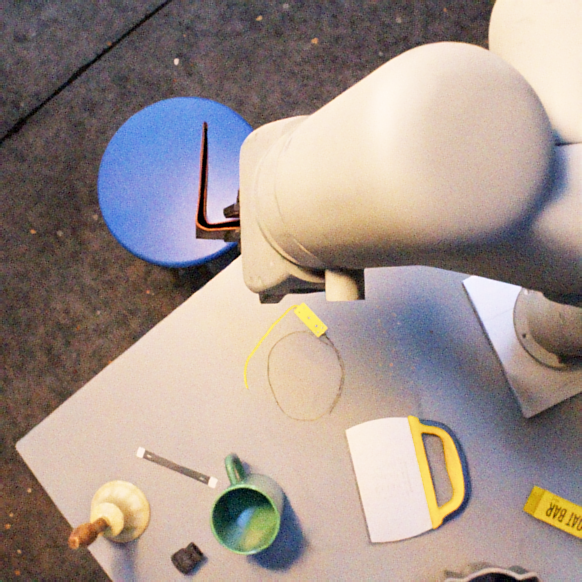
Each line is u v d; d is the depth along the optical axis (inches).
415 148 7.61
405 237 8.11
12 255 65.35
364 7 64.42
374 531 31.37
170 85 65.52
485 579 30.55
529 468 31.17
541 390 30.97
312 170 9.53
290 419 32.56
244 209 15.68
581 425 31.13
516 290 31.58
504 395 31.66
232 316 33.36
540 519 30.85
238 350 33.16
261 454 32.52
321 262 11.72
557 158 8.66
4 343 64.48
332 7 64.74
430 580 31.07
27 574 61.85
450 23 63.39
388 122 7.65
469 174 7.79
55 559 61.74
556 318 26.39
